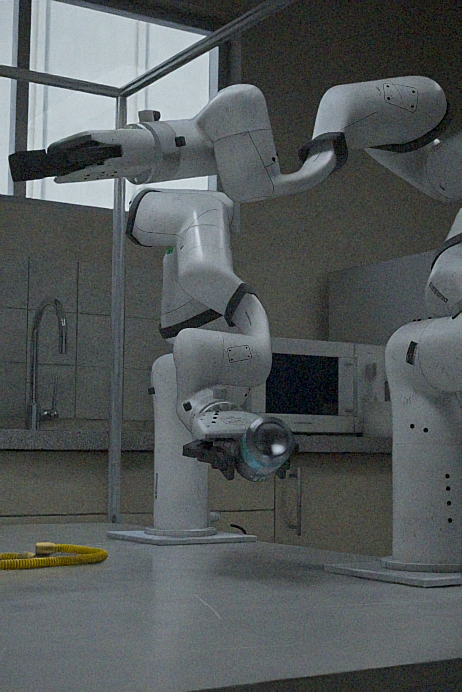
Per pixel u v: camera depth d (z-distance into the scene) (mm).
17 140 3229
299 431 3072
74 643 896
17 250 3126
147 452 2643
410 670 822
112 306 2437
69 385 3173
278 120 3637
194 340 1576
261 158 1361
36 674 770
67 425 3169
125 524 2341
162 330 1940
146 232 1719
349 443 2912
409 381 1415
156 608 1101
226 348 1585
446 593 1239
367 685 801
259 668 801
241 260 3522
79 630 961
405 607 1124
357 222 3782
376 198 3834
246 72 3583
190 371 1577
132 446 2578
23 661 817
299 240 3647
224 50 3634
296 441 2823
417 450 1391
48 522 2498
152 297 3334
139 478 2627
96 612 1069
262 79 3614
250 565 1527
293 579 1364
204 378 1586
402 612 1089
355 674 796
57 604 1121
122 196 2454
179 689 728
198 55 2207
